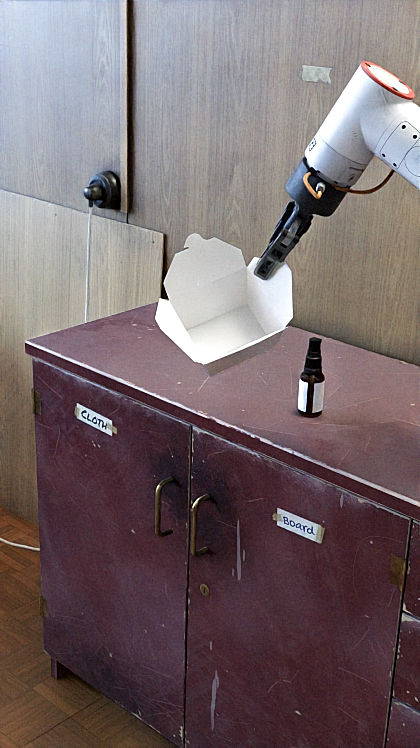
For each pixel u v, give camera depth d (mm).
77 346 1874
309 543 1533
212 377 1755
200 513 1688
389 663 1485
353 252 1892
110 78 2215
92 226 2372
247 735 1755
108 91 2230
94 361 1807
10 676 2194
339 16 1783
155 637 1865
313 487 1498
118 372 1763
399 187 1789
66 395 1859
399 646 1463
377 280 1872
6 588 2496
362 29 1758
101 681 2028
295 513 1537
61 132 2373
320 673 1590
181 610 1791
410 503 1375
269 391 1705
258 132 1973
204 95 2043
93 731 2046
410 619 1435
